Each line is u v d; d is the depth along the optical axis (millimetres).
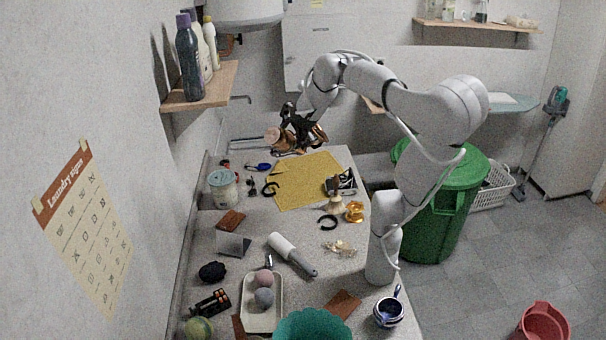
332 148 1671
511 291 1868
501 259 2100
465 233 2342
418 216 1901
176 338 832
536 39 2226
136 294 686
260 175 1494
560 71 2223
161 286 848
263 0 1469
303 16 1940
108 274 576
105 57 635
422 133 509
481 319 1732
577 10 1907
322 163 1560
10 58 341
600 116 2078
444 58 2258
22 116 373
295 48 1954
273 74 2192
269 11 1517
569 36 2051
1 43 320
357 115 2437
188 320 816
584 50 1930
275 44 2082
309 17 1900
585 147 2232
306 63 2014
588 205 2477
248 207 1313
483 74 2358
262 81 2209
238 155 1640
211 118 1832
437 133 473
